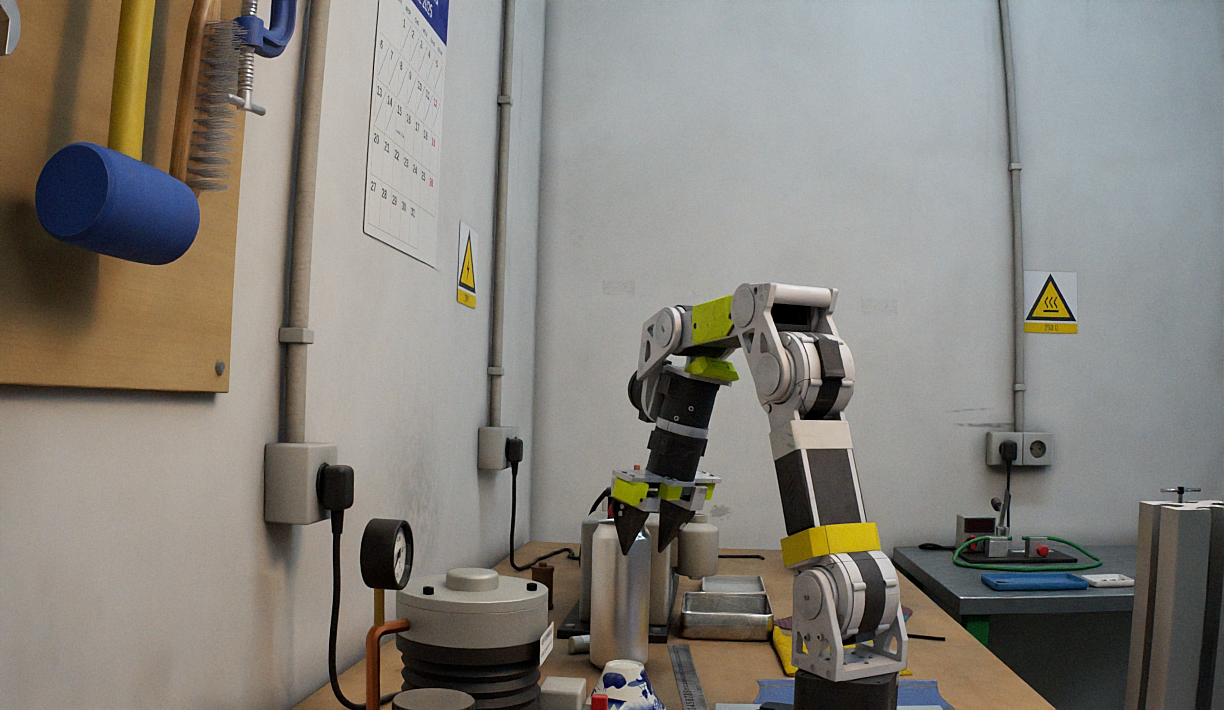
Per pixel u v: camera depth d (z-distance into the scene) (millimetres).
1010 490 2063
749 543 2136
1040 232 2081
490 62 1713
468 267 1595
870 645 816
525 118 2049
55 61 523
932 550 2015
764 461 2141
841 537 792
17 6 482
